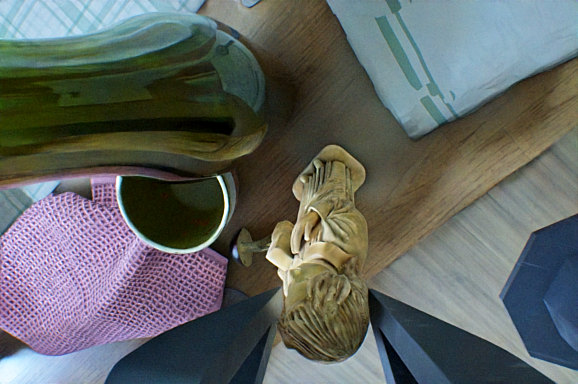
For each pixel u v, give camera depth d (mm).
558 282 369
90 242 322
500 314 405
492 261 389
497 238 381
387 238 317
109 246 324
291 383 474
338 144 299
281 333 117
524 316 392
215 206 313
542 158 352
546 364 415
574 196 358
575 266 353
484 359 73
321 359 109
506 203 369
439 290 407
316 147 302
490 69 262
